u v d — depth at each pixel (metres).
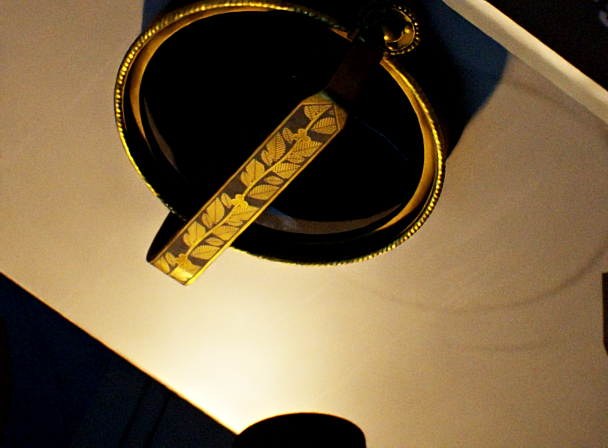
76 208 0.378
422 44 0.322
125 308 0.395
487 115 0.329
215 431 1.471
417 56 0.319
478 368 0.376
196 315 0.390
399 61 0.314
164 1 0.333
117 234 0.379
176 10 0.317
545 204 0.339
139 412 1.525
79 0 0.338
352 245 0.348
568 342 0.363
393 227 0.341
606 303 0.208
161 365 0.405
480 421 0.387
